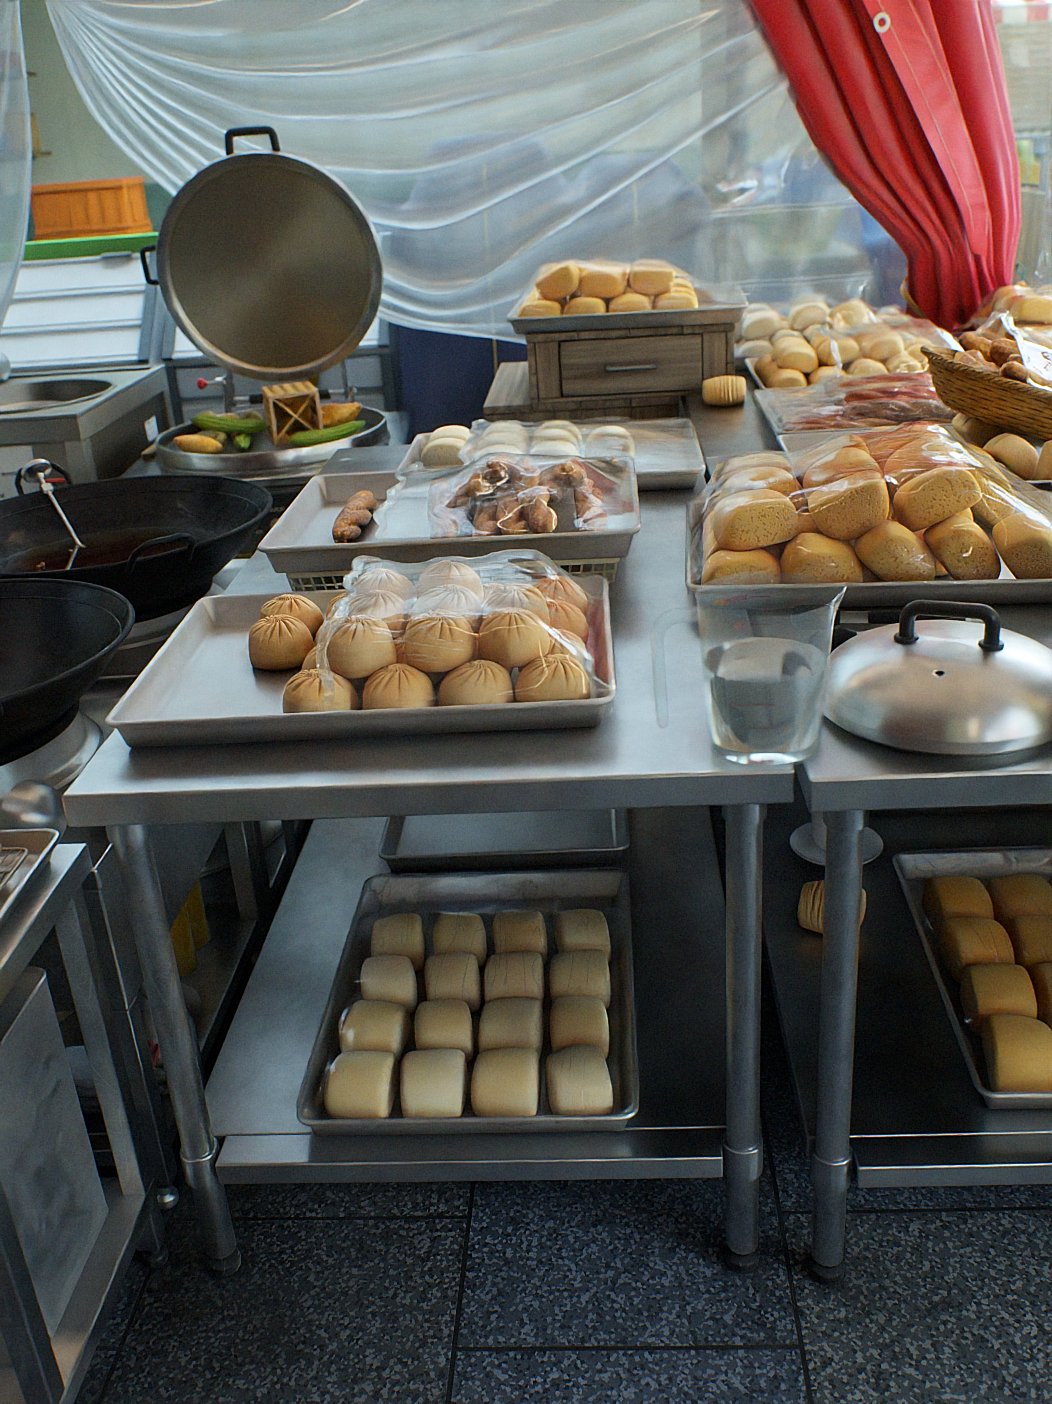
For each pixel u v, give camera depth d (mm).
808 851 2072
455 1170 1511
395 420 3356
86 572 1995
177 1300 1579
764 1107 1824
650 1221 1647
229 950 2085
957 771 1233
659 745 1326
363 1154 1527
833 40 3320
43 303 4183
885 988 1750
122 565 2007
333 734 1384
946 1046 1633
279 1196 1727
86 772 1355
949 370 2126
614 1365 1457
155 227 8010
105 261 4223
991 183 3462
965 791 1236
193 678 1570
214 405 4129
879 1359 1441
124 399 3241
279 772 1326
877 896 1955
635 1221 1649
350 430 3100
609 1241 1622
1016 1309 1488
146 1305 1575
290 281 3296
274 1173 1527
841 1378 1422
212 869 2305
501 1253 1615
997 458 2073
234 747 1388
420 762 1326
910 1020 1685
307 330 3362
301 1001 1808
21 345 4132
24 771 1671
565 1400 1420
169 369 4076
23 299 4192
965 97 3381
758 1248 1596
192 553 2054
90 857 1523
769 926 1902
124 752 1395
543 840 2169
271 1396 1448
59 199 6513
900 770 1242
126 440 3277
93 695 1984
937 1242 1585
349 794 1292
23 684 1876
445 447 2420
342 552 1774
